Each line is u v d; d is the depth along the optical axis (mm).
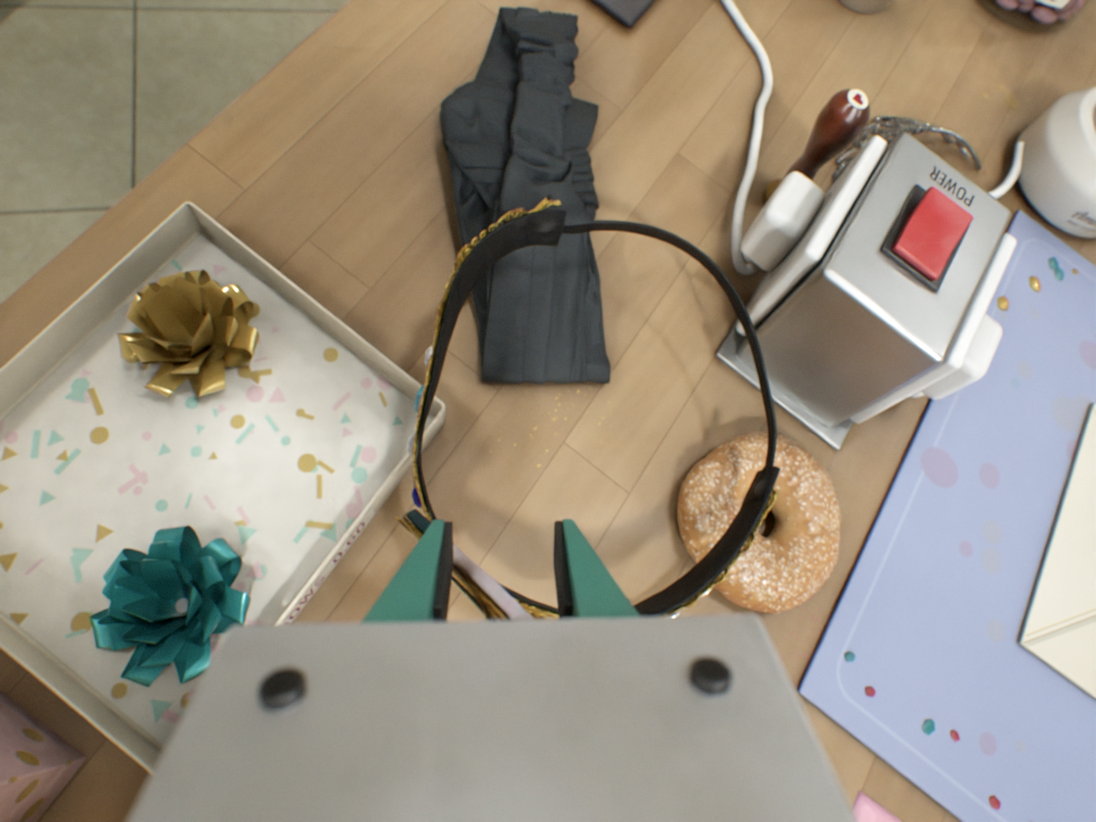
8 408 313
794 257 330
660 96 444
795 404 391
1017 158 471
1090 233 464
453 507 341
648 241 409
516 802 78
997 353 429
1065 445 418
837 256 307
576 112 418
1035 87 515
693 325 398
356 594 321
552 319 362
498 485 349
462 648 100
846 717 344
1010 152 490
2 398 307
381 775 81
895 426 404
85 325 325
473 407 358
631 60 448
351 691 92
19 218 1239
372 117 398
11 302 330
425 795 79
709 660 98
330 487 330
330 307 360
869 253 311
